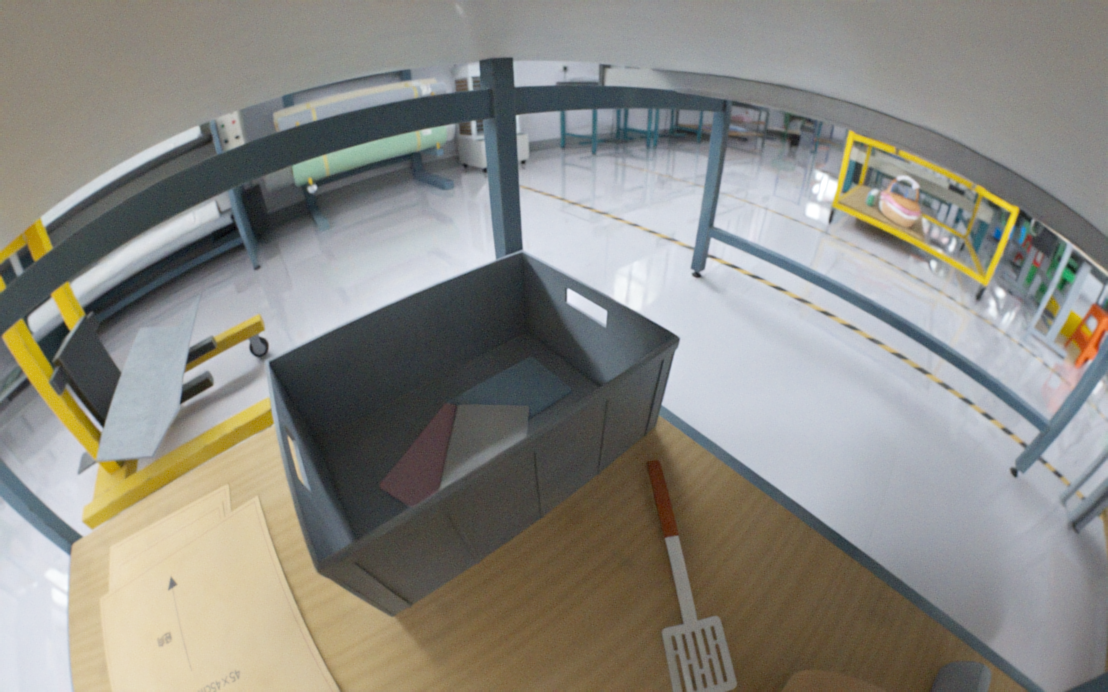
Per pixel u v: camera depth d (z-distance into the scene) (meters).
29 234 0.311
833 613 0.345
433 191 2.696
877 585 0.356
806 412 0.952
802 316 1.331
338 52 0.231
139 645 0.226
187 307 1.545
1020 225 1.886
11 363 0.875
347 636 0.351
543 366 0.737
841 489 0.745
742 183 2.961
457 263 1.683
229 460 0.545
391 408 0.658
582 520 0.500
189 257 2.048
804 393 1.010
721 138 1.161
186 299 1.625
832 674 0.210
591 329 0.640
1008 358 1.069
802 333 1.244
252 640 0.310
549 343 0.774
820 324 1.289
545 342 0.786
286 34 0.128
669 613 0.389
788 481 0.787
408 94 2.191
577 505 0.519
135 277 1.679
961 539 0.542
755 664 0.318
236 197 1.625
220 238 1.930
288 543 0.441
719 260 1.692
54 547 0.387
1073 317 1.095
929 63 0.100
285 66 0.215
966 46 0.057
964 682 0.151
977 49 0.053
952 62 0.080
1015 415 0.797
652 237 1.887
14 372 0.847
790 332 1.250
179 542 0.392
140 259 1.264
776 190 2.888
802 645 0.323
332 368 0.552
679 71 0.875
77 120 0.062
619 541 0.473
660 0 0.151
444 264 1.681
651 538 0.473
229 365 1.149
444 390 0.695
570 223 2.036
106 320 1.544
